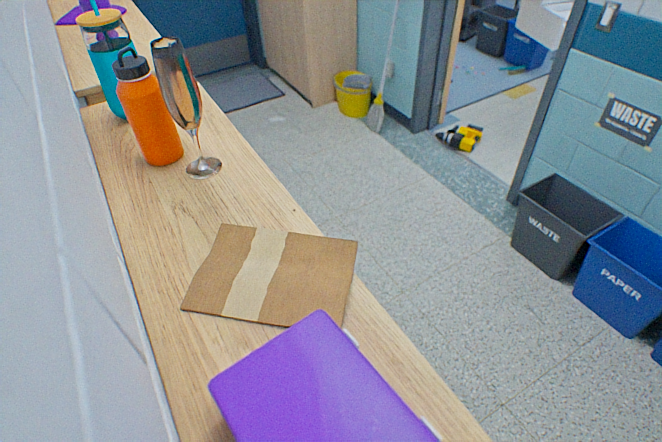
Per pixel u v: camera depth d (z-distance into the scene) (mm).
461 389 1787
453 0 2638
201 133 839
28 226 257
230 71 4157
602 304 1953
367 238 2447
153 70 1066
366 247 2396
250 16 3860
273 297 531
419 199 2674
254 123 3432
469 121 3318
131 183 730
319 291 532
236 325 515
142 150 745
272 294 533
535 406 1723
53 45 1017
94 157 794
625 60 1745
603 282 1890
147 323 522
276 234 604
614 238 1997
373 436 354
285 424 364
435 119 3240
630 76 1752
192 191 707
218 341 500
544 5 2762
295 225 637
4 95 339
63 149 505
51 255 277
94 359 271
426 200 2665
